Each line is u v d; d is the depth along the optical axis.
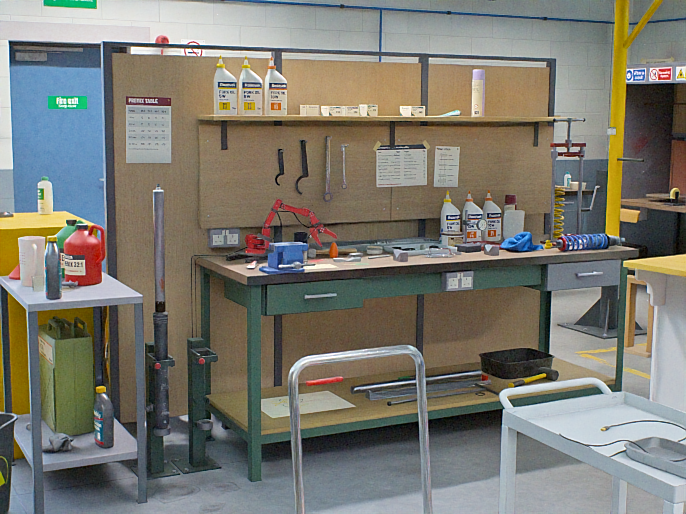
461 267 4.671
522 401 4.985
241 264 4.512
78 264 4.207
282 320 5.087
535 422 2.704
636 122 9.316
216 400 4.817
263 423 4.470
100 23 7.821
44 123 7.926
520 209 5.607
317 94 5.013
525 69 5.548
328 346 5.223
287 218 4.984
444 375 5.170
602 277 5.080
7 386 4.524
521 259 4.818
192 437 4.507
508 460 2.690
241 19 8.324
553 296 8.860
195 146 4.767
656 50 9.881
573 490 4.311
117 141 4.600
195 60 4.714
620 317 5.195
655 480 2.199
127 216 4.665
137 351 4.038
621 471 2.293
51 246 3.916
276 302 4.294
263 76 4.874
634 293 6.829
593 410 2.818
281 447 4.829
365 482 4.384
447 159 5.351
